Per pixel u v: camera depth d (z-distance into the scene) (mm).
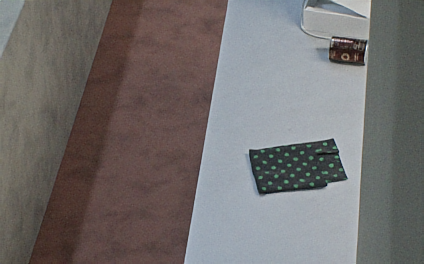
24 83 3557
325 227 2513
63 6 4050
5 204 3383
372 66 1680
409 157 892
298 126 2811
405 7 992
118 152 4093
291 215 2551
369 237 1643
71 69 4197
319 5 3255
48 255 3688
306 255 2447
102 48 4648
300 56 3056
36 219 3748
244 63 3047
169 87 4396
